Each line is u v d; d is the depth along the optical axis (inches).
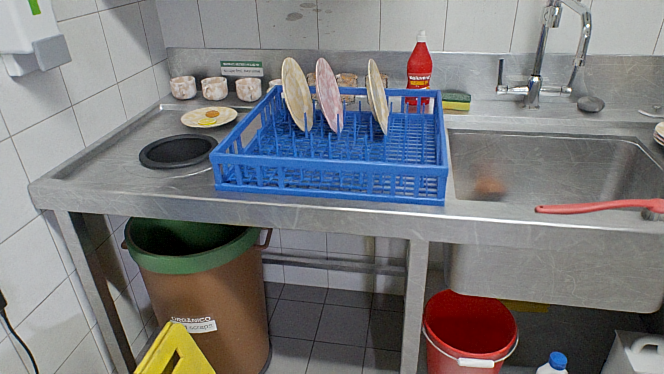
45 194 40.11
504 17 52.31
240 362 55.70
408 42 55.56
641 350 45.59
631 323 59.82
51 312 44.48
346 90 52.49
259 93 58.22
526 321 60.58
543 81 54.45
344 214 35.54
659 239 31.87
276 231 73.94
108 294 48.71
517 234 33.69
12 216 39.36
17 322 40.59
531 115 51.74
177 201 37.86
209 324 50.49
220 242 61.25
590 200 52.03
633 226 32.26
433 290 66.23
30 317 41.99
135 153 47.07
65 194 39.69
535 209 35.34
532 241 33.76
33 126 40.93
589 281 39.38
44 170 42.49
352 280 76.30
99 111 49.44
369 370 63.18
